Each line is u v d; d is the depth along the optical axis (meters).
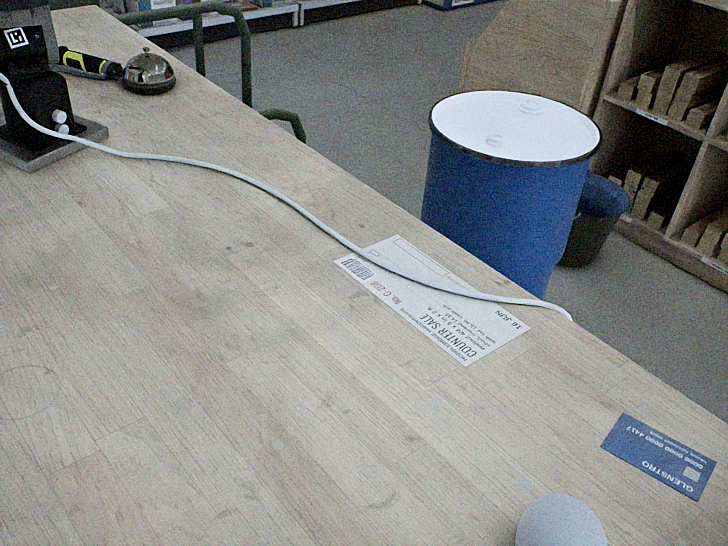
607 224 2.309
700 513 0.574
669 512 0.573
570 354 0.715
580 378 0.689
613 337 2.161
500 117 1.713
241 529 0.533
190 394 0.636
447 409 0.644
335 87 3.533
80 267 0.770
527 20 2.536
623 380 0.691
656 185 2.439
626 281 2.398
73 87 1.136
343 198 0.924
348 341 0.707
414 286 0.785
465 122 1.678
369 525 0.544
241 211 0.882
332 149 3.005
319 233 0.855
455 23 4.480
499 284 0.800
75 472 0.563
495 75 2.734
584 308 2.264
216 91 1.163
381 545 0.531
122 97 1.119
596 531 0.487
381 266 0.810
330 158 2.940
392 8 4.635
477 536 0.543
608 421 0.647
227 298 0.746
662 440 0.632
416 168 2.925
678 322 2.242
